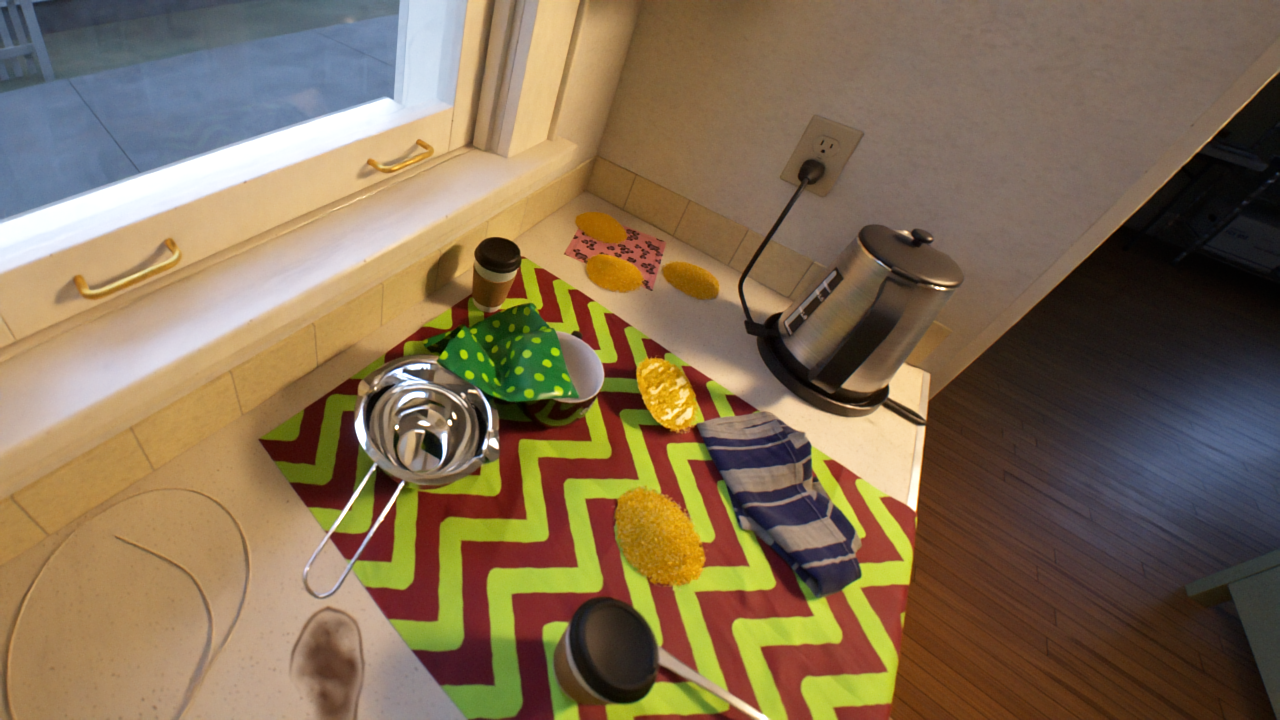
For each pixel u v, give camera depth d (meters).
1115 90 0.461
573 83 0.772
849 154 0.667
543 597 0.434
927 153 0.603
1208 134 0.422
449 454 0.543
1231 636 1.071
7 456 0.311
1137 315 2.172
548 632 0.411
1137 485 1.430
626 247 0.882
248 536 0.460
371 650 0.394
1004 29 0.511
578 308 0.750
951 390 1.742
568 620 0.419
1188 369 1.881
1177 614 1.118
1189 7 0.407
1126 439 1.578
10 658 0.359
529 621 0.418
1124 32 0.444
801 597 0.437
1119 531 1.305
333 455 0.536
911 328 0.541
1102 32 0.455
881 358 0.567
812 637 0.410
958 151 0.579
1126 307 2.220
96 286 0.411
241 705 0.356
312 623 0.406
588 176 0.999
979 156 0.565
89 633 0.382
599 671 0.312
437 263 0.721
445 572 0.448
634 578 0.450
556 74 0.678
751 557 0.468
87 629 0.384
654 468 0.545
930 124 0.591
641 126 0.897
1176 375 1.849
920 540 1.288
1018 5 0.496
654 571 0.451
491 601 0.430
